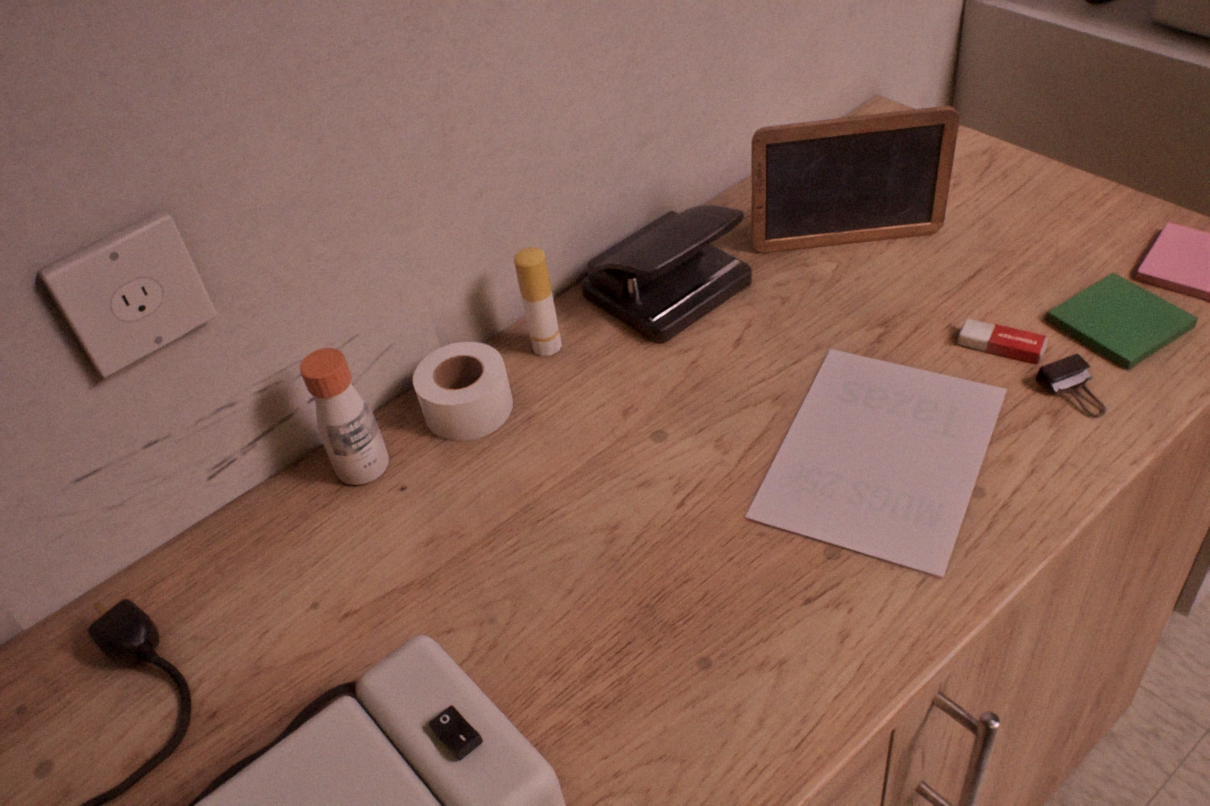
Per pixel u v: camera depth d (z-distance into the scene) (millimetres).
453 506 795
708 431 816
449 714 574
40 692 722
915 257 932
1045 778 1172
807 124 876
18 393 679
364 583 754
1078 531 711
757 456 792
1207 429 868
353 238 789
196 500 810
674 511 765
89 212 653
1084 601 877
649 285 926
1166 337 813
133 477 764
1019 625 776
